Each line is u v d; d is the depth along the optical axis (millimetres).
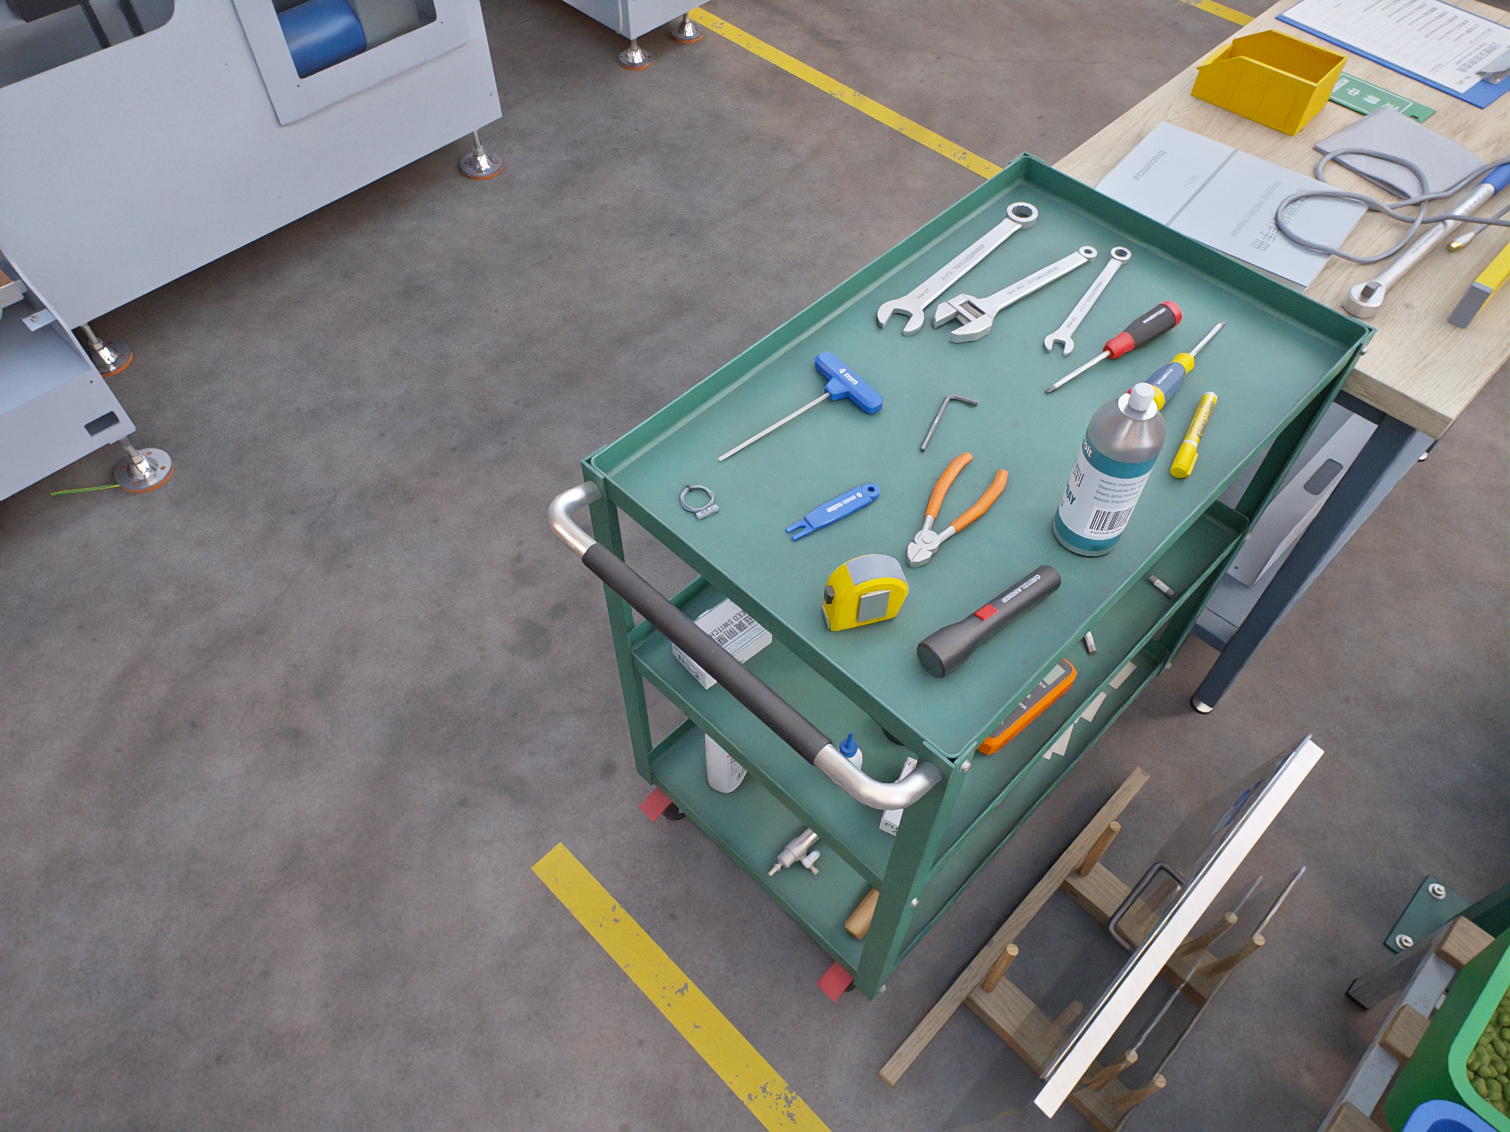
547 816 1781
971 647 992
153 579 2052
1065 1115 1531
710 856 1743
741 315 2492
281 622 1998
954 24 3235
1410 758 1854
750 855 1614
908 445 1171
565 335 2449
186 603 2021
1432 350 1308
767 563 1078
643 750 1591
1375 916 1697
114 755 1842
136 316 2472
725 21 3238
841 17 3255
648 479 1140
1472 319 1321
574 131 2908
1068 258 1340
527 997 1617
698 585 1456
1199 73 1596
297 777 1819
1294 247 1392
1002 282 1327
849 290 1290
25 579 2050
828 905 1572
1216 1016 1609
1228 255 1391
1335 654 1972
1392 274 1353
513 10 3264
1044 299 1309
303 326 2459
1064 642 984
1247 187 1464
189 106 2162
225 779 1817
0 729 1870
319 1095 1540
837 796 1302
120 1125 1519
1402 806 1803
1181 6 3295
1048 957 1655
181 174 2227
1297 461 1976
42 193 2064
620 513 2152
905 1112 1531
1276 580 1599
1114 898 1668
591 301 2516
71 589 2038
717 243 2642
